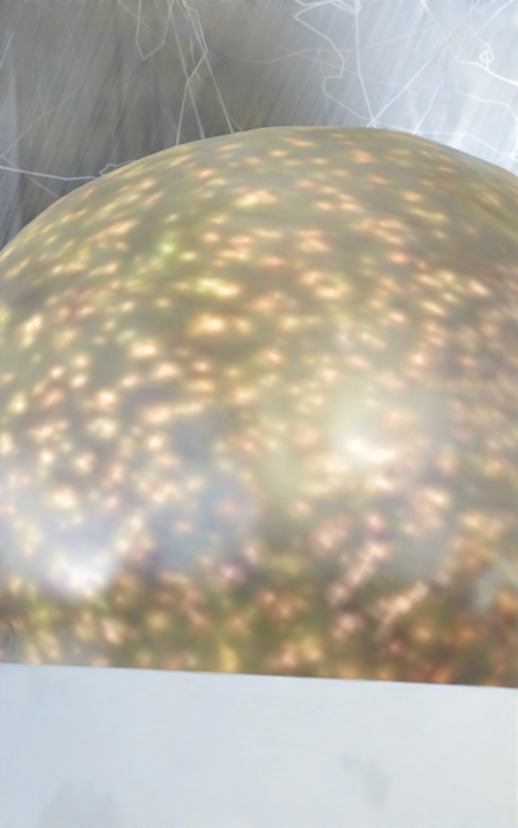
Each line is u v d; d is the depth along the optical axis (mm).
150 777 76
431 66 180
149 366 125
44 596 124
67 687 83
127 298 129
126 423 124
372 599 118
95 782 76
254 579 119
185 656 120
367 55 178
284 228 130
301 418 121
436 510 119
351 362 123
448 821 74
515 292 129
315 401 122
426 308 126
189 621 120
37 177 175
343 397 122
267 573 119
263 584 119
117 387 126
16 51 168
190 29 171
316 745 79
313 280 126
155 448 123
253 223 131
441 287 127
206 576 119
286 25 174
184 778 76
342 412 121
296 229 130
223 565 119
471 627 120
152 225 134
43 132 173
